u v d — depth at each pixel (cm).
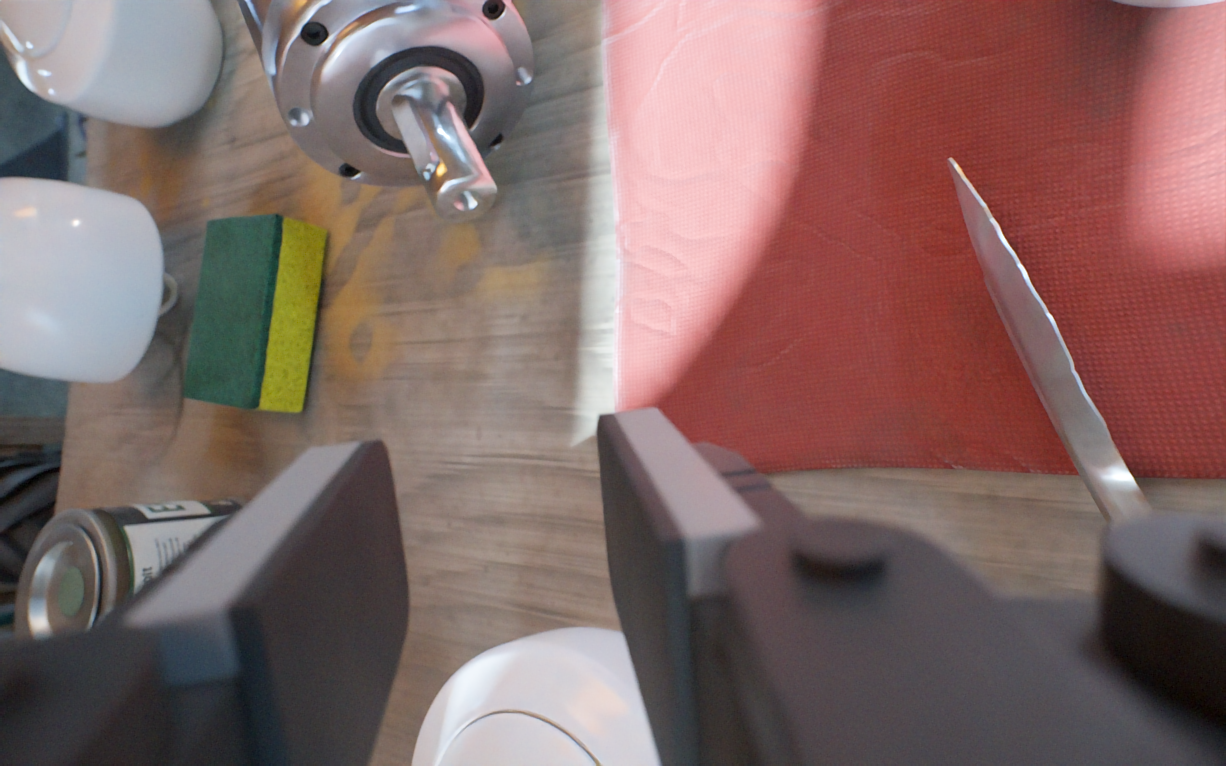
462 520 30.5
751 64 24.9
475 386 30.8
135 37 38.2
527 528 28.7
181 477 42.4
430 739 22.0
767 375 23.6
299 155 38.7
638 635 5.7
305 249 35.4
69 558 32.7
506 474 29.5
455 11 23.8
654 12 27.1
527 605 28.4
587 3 29.1
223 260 36.1
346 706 5.0
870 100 22.7
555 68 29.8
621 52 27.8
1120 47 19.3
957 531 20.5
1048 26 20.2
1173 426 17.9
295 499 5.3
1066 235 19.5
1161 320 18.3
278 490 5.5
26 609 32.9
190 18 40.2
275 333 34.3
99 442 47.9
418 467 32.2
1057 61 20.0
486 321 30.7
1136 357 18.4
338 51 22.9
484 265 31.0
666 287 25.9
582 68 29.0
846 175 22.9
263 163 40.4
